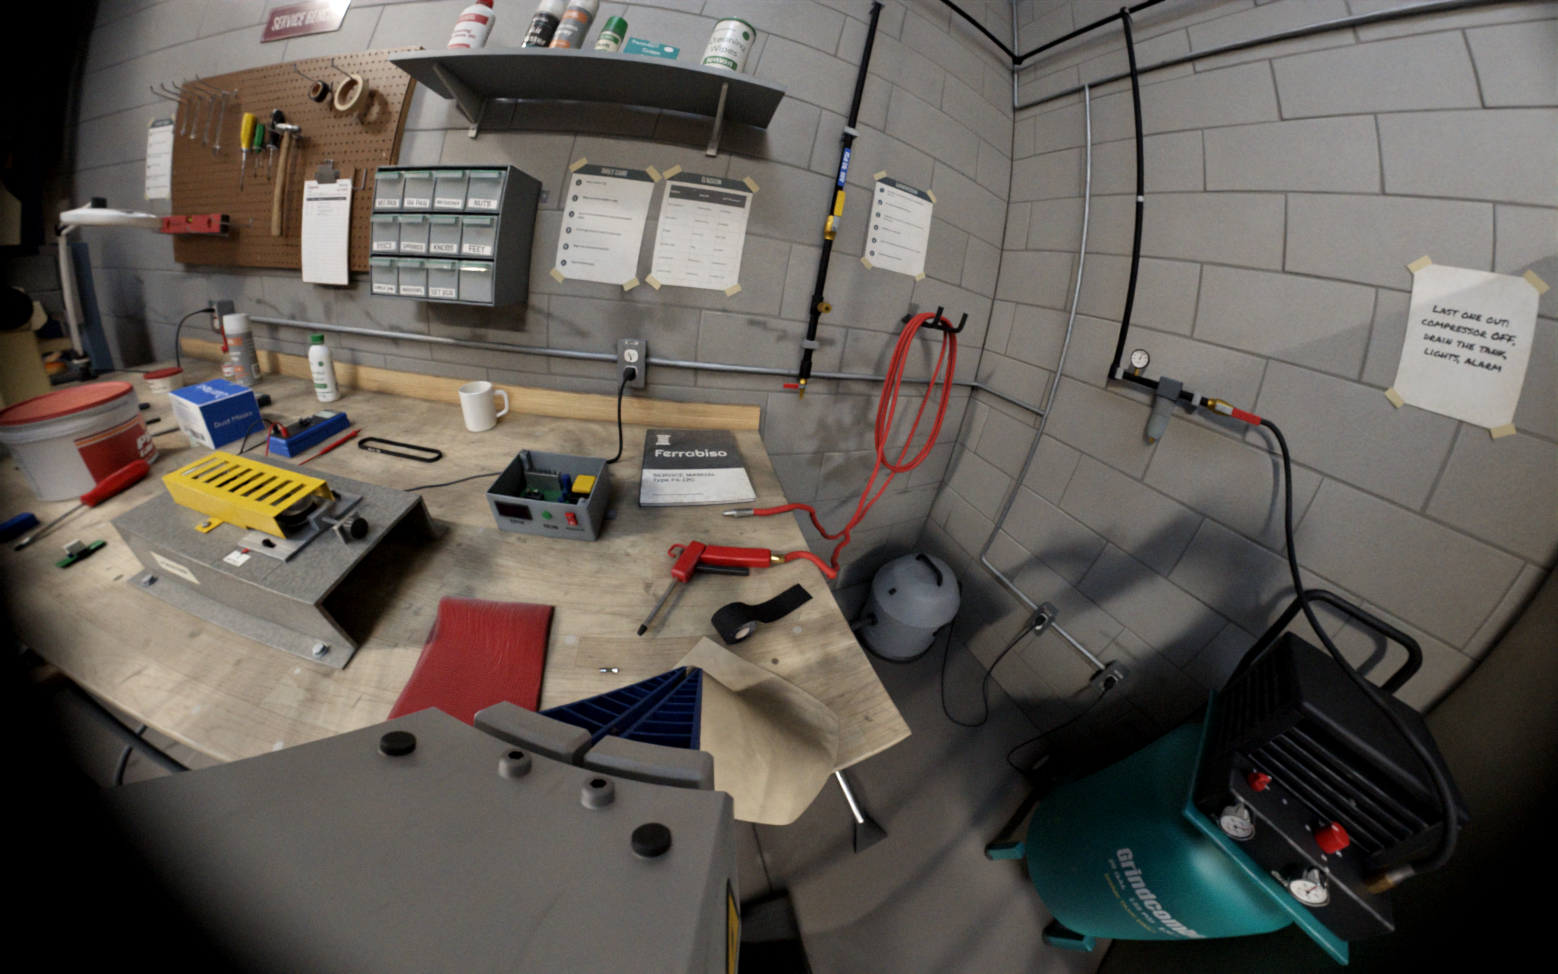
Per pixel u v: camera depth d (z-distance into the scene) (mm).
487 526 243
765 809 77
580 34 307
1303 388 207
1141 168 504
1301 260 202
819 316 836
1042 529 786
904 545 1295
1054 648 595
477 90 272
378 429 234
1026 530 840
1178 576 372
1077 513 691
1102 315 701
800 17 560
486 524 245
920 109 781
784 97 632
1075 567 644
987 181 955
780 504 536
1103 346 696
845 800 332
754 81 438
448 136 294
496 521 247
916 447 1124
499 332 492
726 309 734
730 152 630
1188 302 465
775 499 548
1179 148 419
